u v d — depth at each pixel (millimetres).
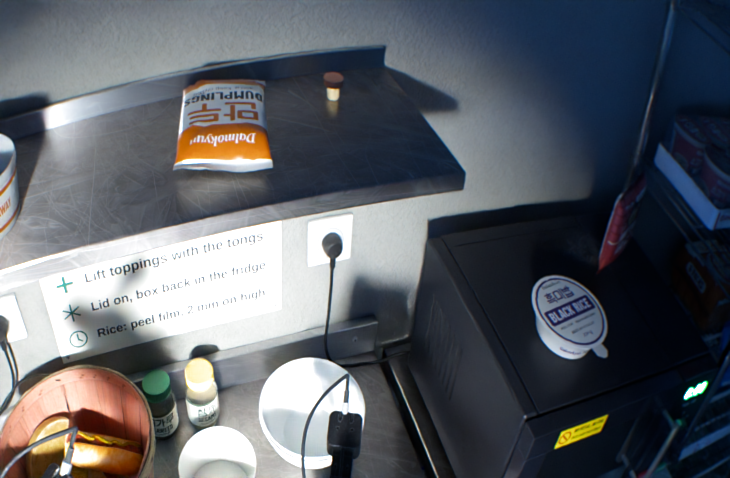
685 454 1153
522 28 914
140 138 830
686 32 933
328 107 850
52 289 1079
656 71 943
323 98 866
